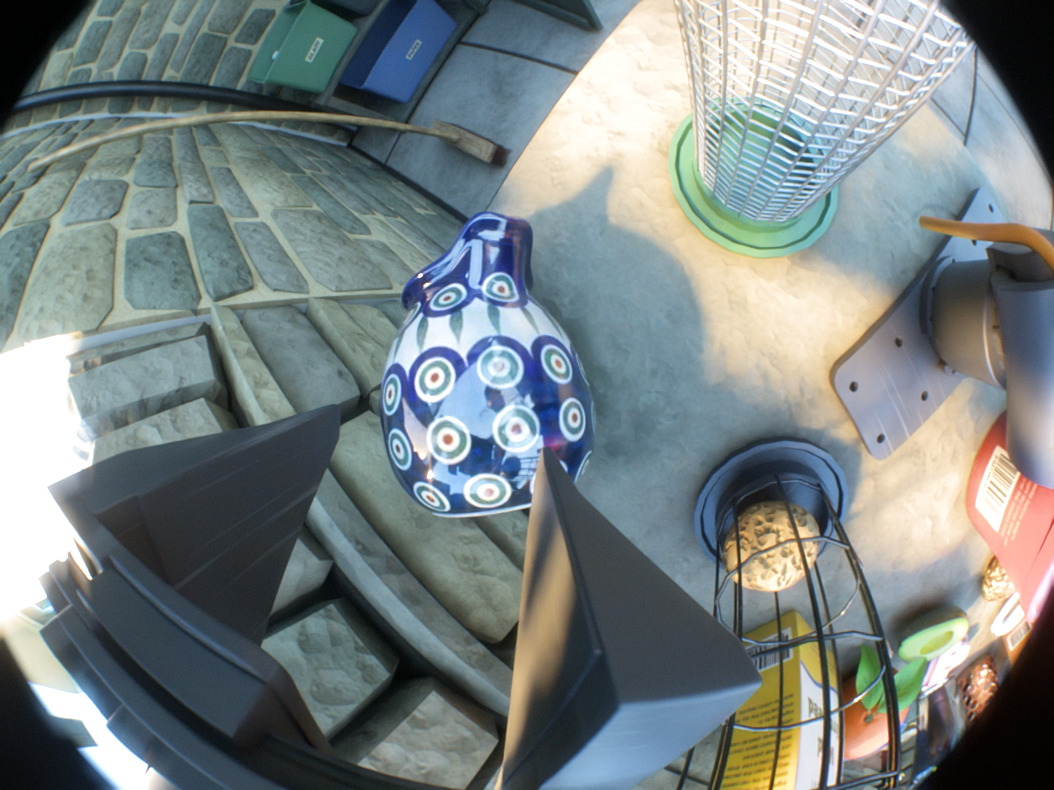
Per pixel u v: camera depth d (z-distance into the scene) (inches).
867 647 4.90
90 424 4.61
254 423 9.00
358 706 5.03
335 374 11.83
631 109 6.34
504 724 6.45
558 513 2.45
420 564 8.79
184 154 16.82
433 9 29.02
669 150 5.90
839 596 5.81
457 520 10.42
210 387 8.39
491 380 5.24
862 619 5.28
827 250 5.08
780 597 6.85
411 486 5.67
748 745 3.62
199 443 2.05
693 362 7.23
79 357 5.03
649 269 7.25
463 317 5.73
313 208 22.57
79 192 6.35
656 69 5.68
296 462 3.07
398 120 43.38
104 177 8.76
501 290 6.36
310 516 7.99
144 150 13.54
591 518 2.41
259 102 30.89
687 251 6.73
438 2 34.02
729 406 6.99
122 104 12.94
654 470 8.23
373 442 10.85
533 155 7.85
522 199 8.32
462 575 9.00
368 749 4.02
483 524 11.48
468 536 10.19
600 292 7.95
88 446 4.62
